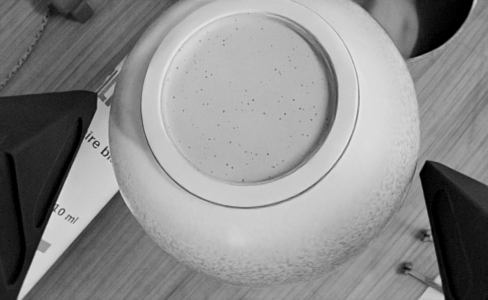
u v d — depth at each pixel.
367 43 0.106
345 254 0.109
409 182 0.113
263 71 0.104
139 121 0.108
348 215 0.102
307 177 0.095
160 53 0.105
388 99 0.104
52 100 0.103
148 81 0.104
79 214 0.256
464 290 0.096
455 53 0.293
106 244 0.287
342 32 0.105
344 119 0.096
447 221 0.109
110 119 0.119
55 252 0.259
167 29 0.112
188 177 0.099
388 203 0.107
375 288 0.270
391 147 0.103
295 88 0.102
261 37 0.106
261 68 0.104
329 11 0.108
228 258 0.105
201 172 0.099
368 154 0.100
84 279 0.284
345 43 0.104
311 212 0.099
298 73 0.103
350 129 0.096
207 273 0.114
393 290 0.268
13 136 0.077
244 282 0.113
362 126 0.100
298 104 0.101
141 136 0.107
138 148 0.108
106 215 0.291
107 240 0.288
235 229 0.101
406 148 0.107
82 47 0.314
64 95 0.109
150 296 0.279
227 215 0.101
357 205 0.102
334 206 0.100
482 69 0.289
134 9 0.317
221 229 0.102
